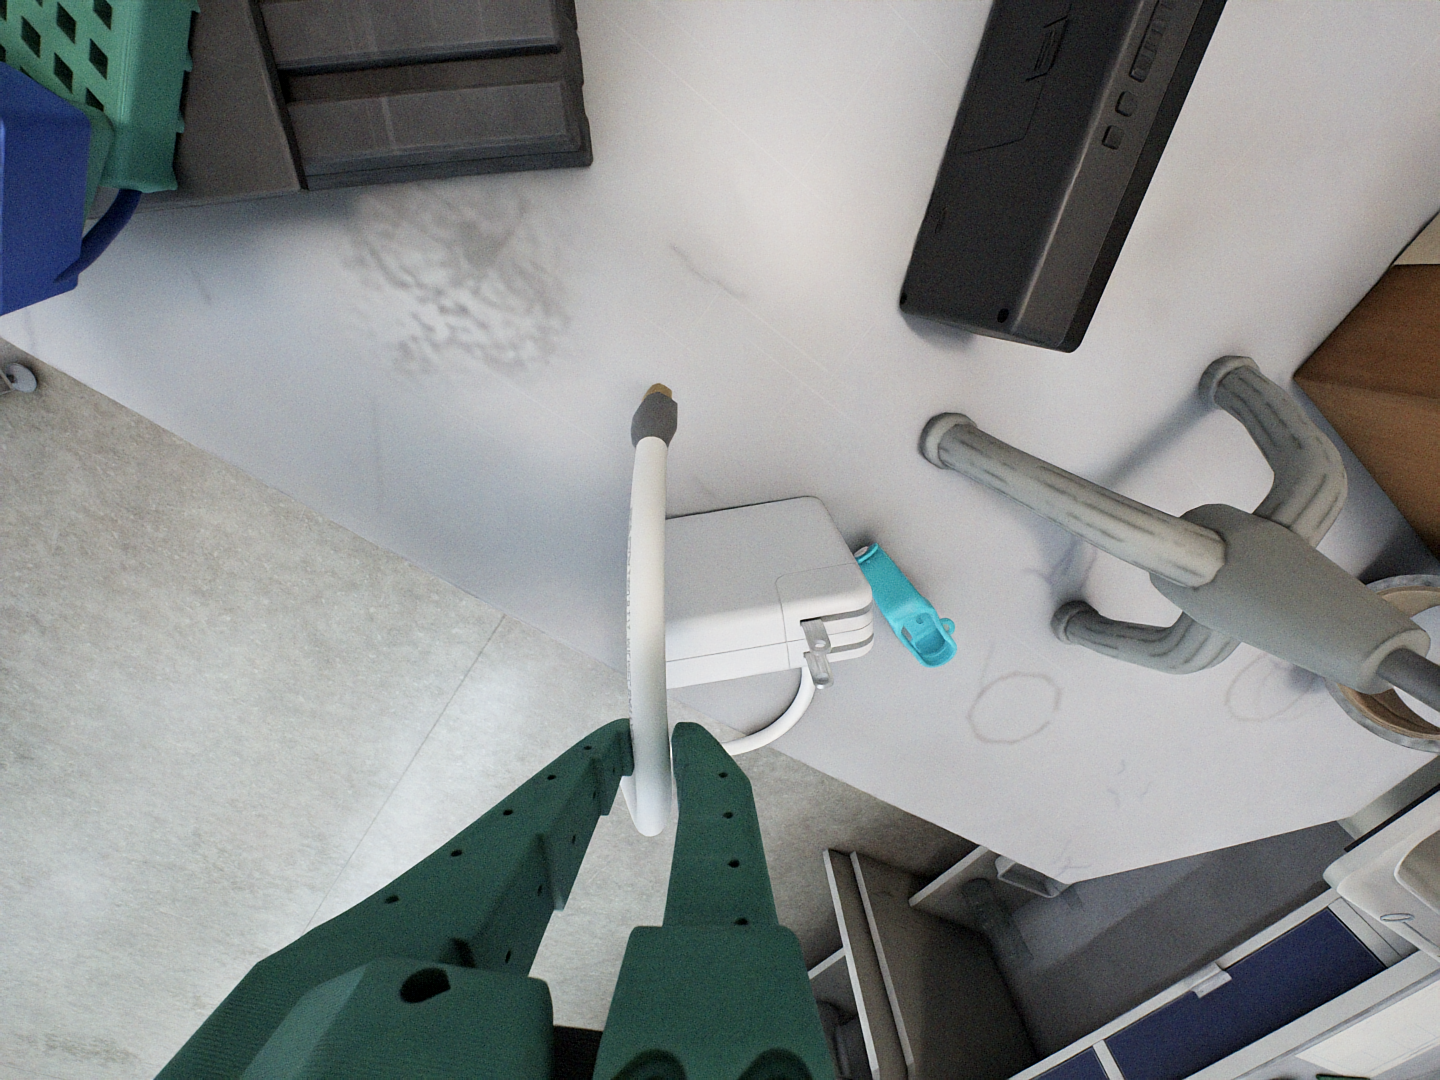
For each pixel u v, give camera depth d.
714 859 0.076
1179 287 0.217
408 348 0.206
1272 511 0.170
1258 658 0.313
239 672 1.113
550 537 0.244
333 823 1.325
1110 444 0.245
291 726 1.184
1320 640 0.138
